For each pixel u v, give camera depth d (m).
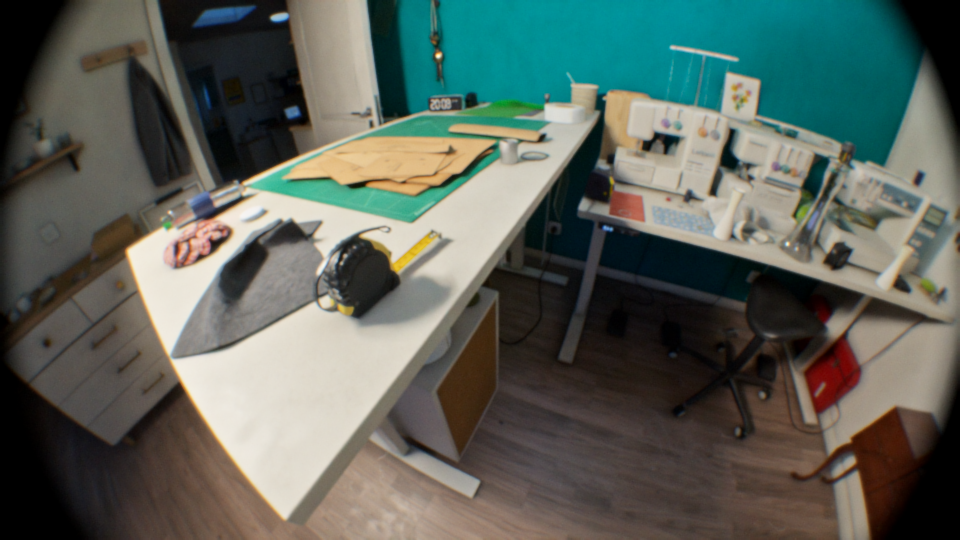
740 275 1.391
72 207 0.683
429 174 0.526
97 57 0.586
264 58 3.867
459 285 0.307
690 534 0.666
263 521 0.727
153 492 0.675
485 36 1.329
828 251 0.587
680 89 1.080
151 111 0.881
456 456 0.896
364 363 0.230
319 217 0.455
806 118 0.832
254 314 0.269
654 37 1.004
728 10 0.781
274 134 4.113
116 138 0.816
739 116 0.965
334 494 0.860
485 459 0.998
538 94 1.406
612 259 1.761
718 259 1.417
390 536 0.757
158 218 1.130
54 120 0.506
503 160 0.610
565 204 1.705
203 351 0.225
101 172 0.788
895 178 0.433
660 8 0.917
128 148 0.888
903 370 0.476
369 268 0.264
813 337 1.039
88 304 0.637
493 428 1.102
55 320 0.503
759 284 0.853
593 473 0.918
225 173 4.813
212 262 0.362
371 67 1.319
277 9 2.843
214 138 4.905
